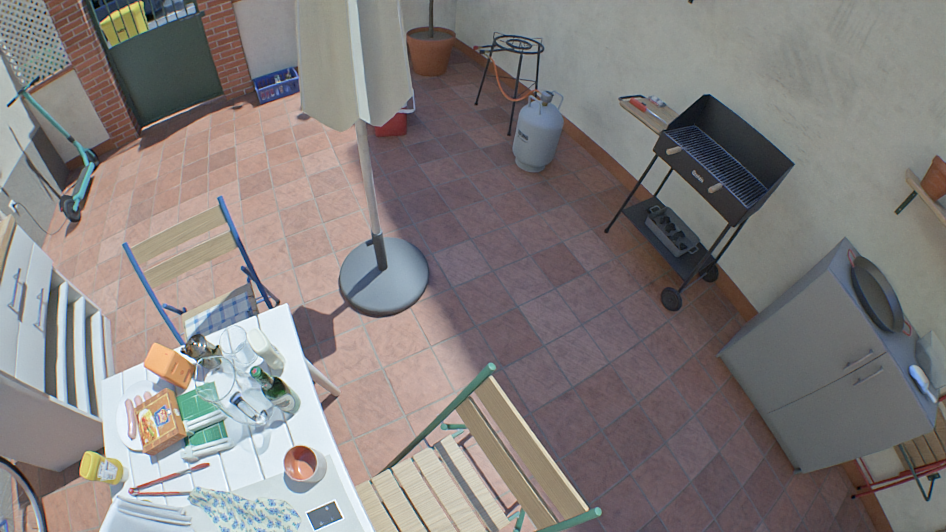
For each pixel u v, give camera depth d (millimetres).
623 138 2337
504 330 1761
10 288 725
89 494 973
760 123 1414
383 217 2125
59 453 925
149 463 631
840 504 1161
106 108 2157
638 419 1526
